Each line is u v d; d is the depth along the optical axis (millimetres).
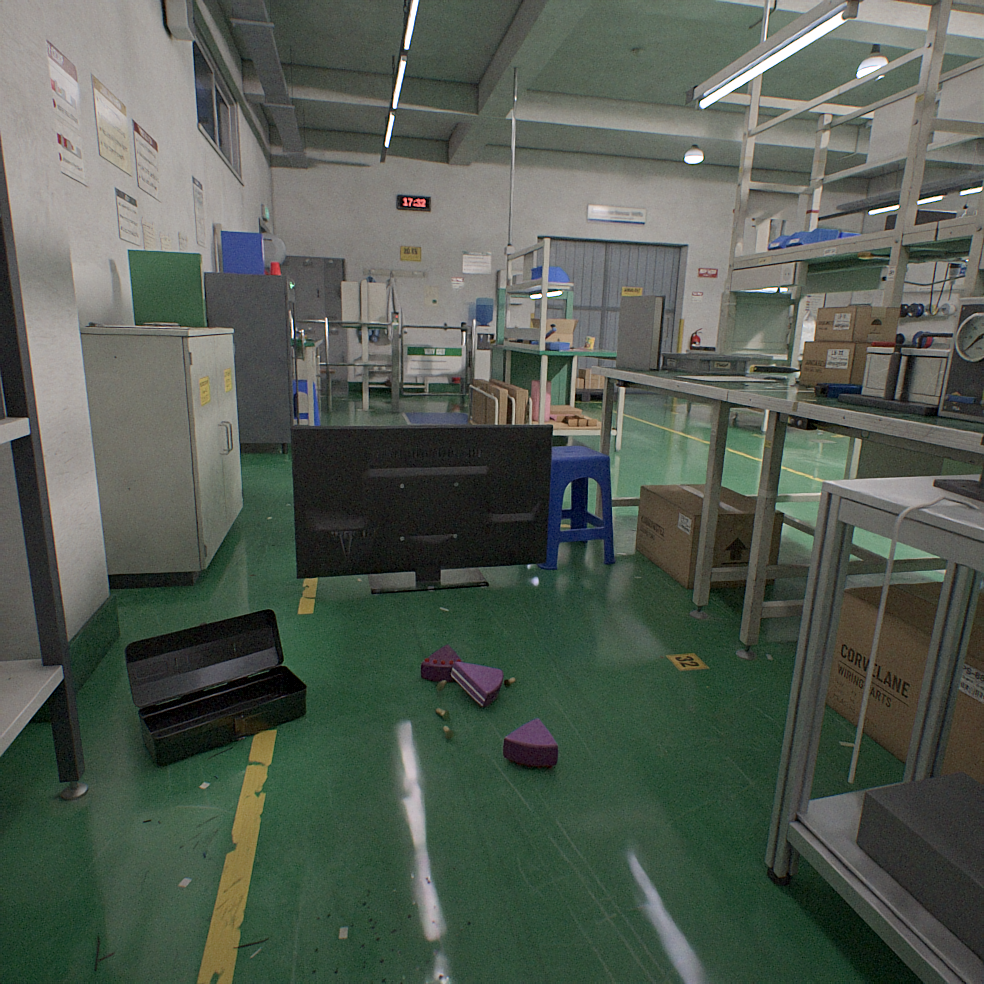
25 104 1556
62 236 1743
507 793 1425
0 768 1453
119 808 1346
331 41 6116
